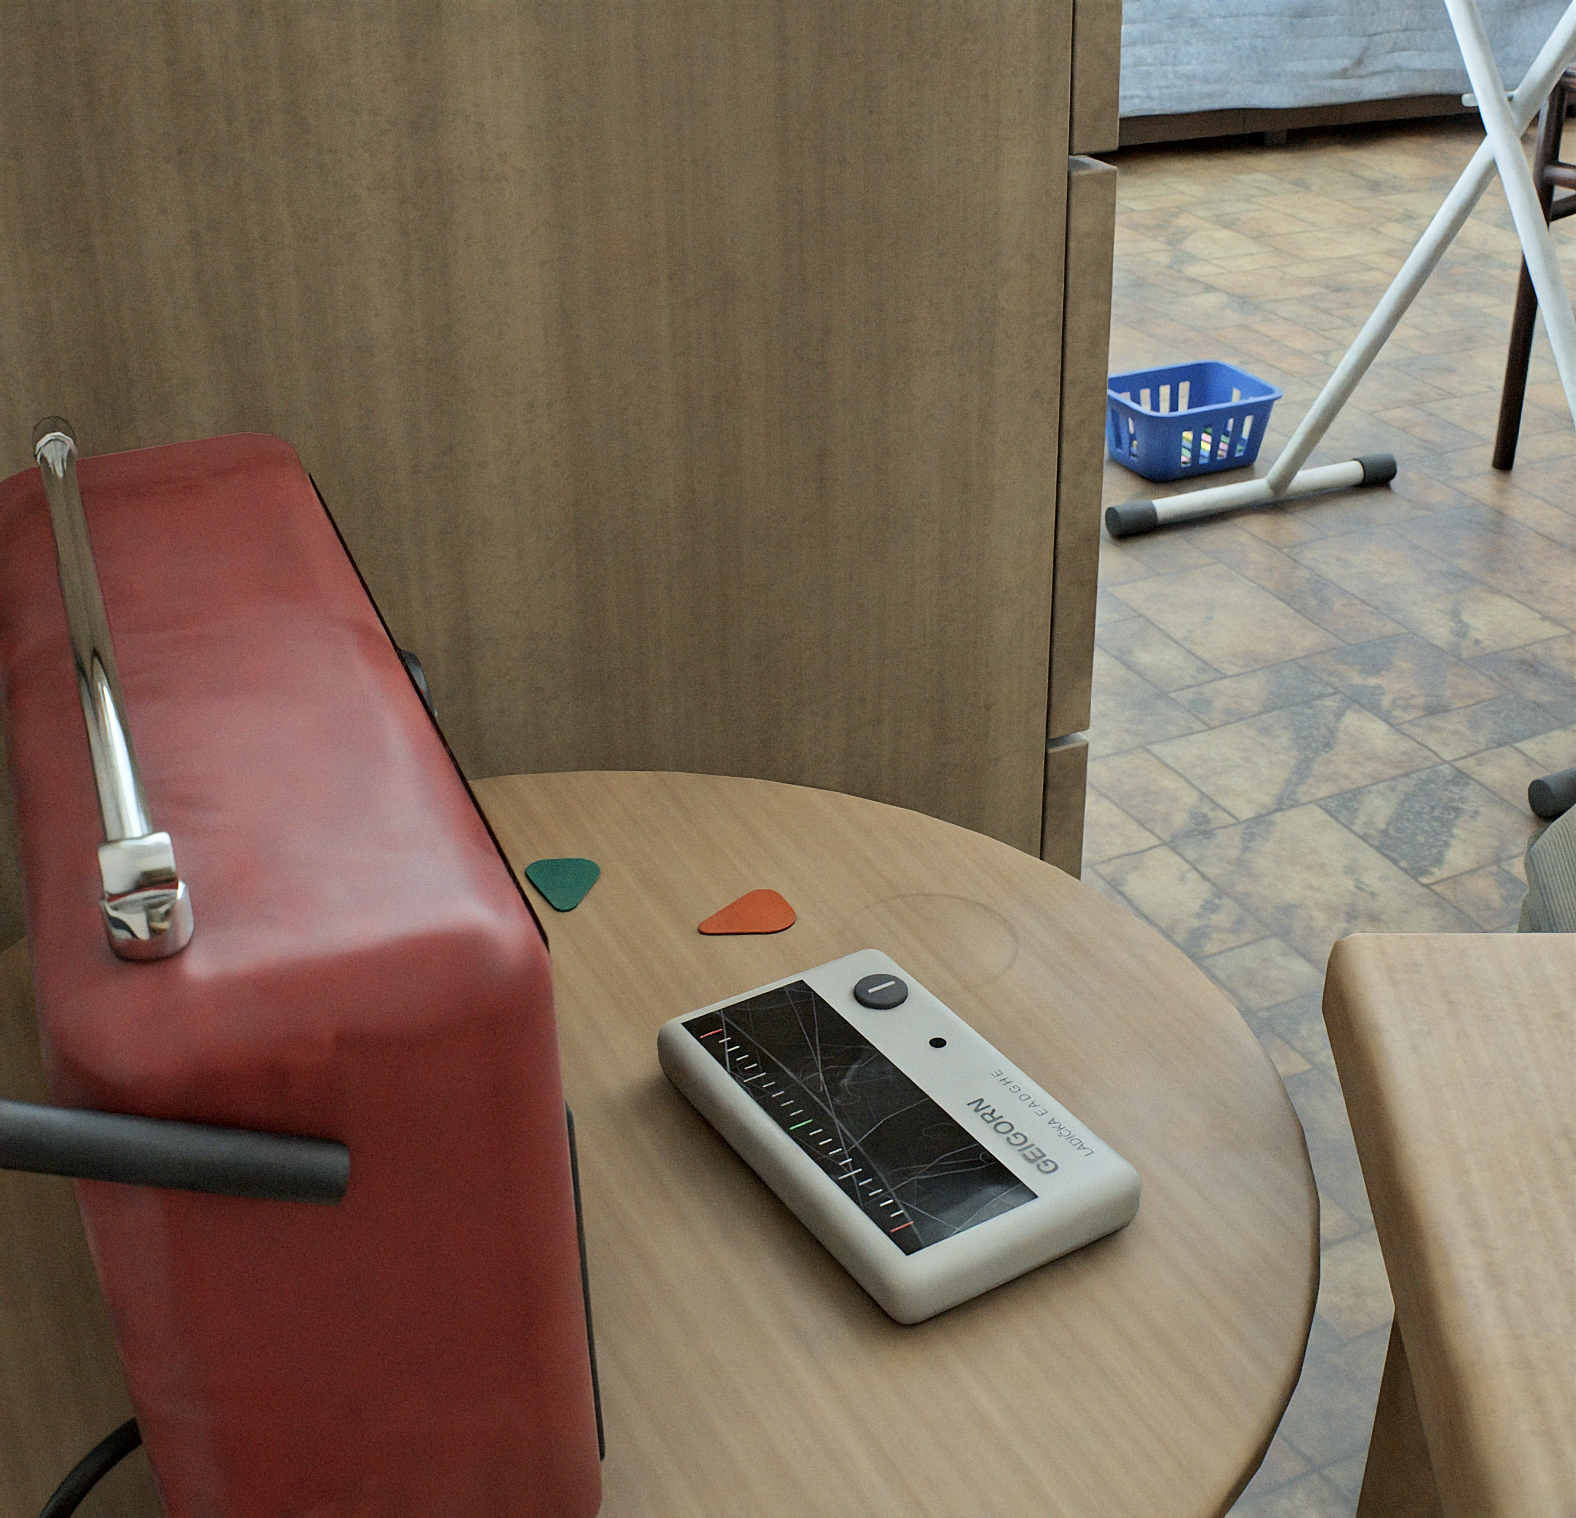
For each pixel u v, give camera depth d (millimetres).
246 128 517
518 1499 328
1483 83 1697
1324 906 1526
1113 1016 487
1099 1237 415
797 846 555
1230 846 1602
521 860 551
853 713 680
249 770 324
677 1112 459
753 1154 432
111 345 526
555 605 615
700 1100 449
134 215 514
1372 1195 414
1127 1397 382
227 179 520
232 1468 304
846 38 577
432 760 330
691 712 652
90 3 486
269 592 383
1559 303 1687
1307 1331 397
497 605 607
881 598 665
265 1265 289
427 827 308
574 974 505
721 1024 459
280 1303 293
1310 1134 1298
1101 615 1966
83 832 308
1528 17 3760
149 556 399
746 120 575
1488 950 455
